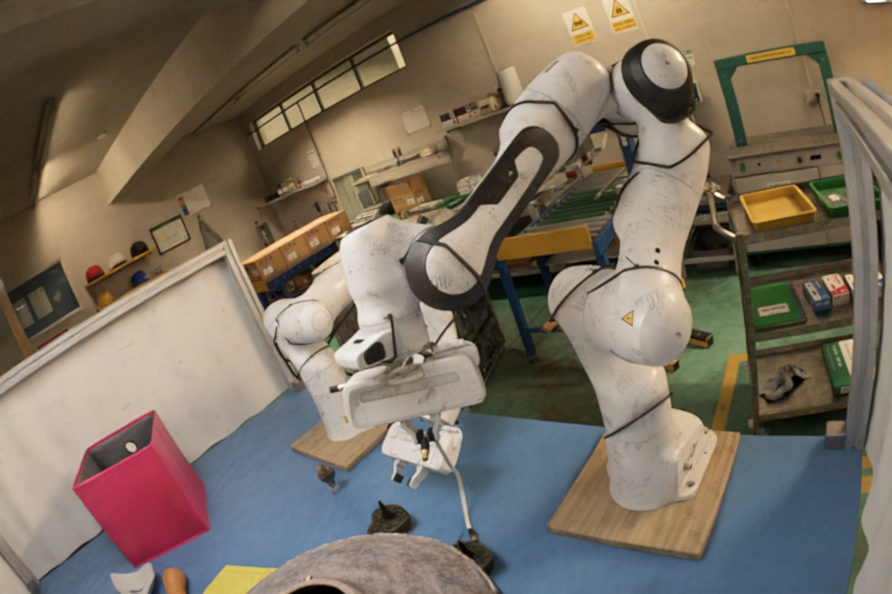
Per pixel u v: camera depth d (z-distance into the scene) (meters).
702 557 0.592
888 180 0.205
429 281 0.565
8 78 1.592
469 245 0.567
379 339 0.641
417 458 0.940
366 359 0.628
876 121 0.234
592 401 2.335
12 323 1.831
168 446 1.189
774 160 2.383
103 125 3.330
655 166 0.625
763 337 1.414
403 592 0.403
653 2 2.861
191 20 2.385
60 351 1.179
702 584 0.549
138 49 2.353
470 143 4.359
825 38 2.210
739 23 2.566
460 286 0.567
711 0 2.604
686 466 0.708
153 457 1.031
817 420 1.507
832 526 0.499
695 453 0.749
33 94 1.961
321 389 1.260
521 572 0.720
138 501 1.014
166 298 1.498
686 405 2.000
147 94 3.188
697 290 2.867
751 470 0.691
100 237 4.789
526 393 2.637
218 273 1.647
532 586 0.684
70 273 4.494
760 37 2.521
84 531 1.185
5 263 3.882
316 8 2.101
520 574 0.717
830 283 1.415
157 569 0.991
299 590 0.414
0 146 2.237
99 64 2.207
